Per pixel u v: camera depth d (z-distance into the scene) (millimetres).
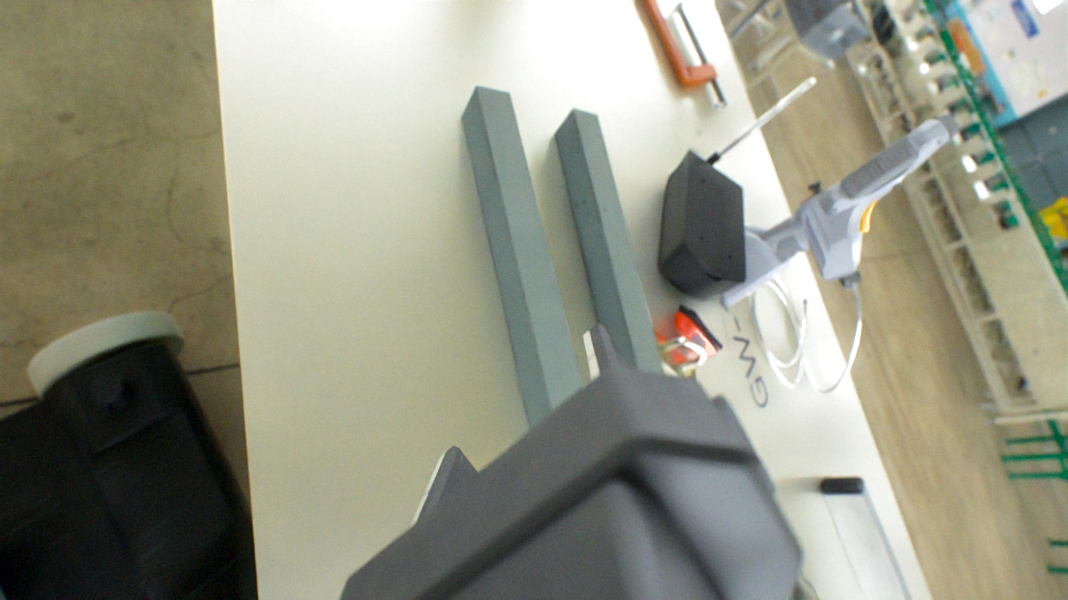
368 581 96
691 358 488
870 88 5447
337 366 270
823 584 508
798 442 571
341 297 284
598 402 80
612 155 516
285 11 321
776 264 508
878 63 5192
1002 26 15796
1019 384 6098
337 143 314
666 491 67
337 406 263
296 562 230
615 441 68
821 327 728
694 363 452
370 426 271
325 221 292
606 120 531
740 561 71
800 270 747
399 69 367
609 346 127
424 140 361
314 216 289
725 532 70
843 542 559
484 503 83
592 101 525
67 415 603
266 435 238
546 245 352
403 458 277
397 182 334
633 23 652
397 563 92
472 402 316
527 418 339
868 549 535
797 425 583
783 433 556
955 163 4567
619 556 55
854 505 538
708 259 456
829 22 2435
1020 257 4229
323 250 286
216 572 643
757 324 584
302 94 310
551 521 69
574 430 79
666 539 59
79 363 621
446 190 359
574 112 430
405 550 93
